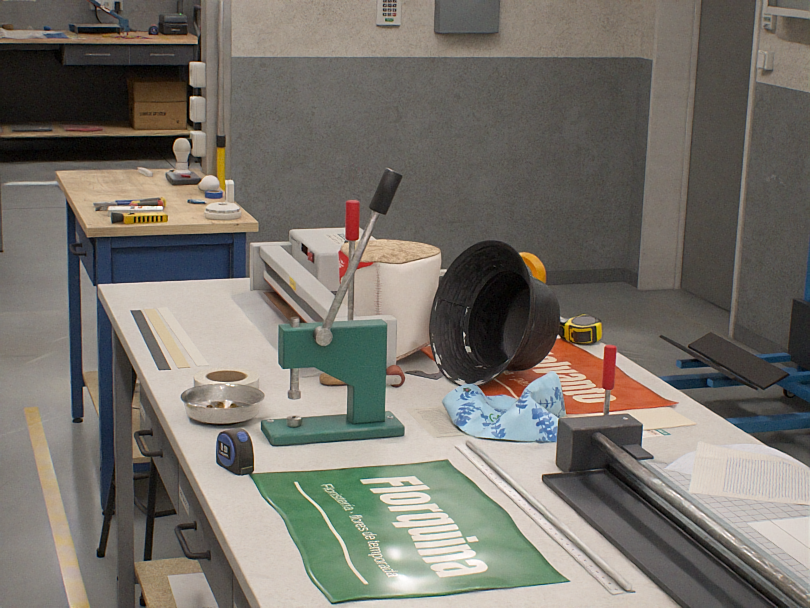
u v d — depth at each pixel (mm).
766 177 6520
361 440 2648
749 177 6654
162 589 3713
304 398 2869
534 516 2323
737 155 7149
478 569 2131
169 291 3651
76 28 11118
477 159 7472
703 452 2566
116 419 3725
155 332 3290
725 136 7247
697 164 7521
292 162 7190
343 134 7234
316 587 2061
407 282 3050
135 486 4867
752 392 6053
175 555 4353
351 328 2616
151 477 4008
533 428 2667
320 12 7061
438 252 3097
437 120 7361
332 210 7307
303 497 2375
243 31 6973
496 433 2662
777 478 2462
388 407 2831
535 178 7591
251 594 2053
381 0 7109
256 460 2535
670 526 2294
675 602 2048
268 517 2296
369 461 2546
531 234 7657
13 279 7535
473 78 7366
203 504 2387
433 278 3090
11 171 10630
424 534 2248
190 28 11756
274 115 7110
